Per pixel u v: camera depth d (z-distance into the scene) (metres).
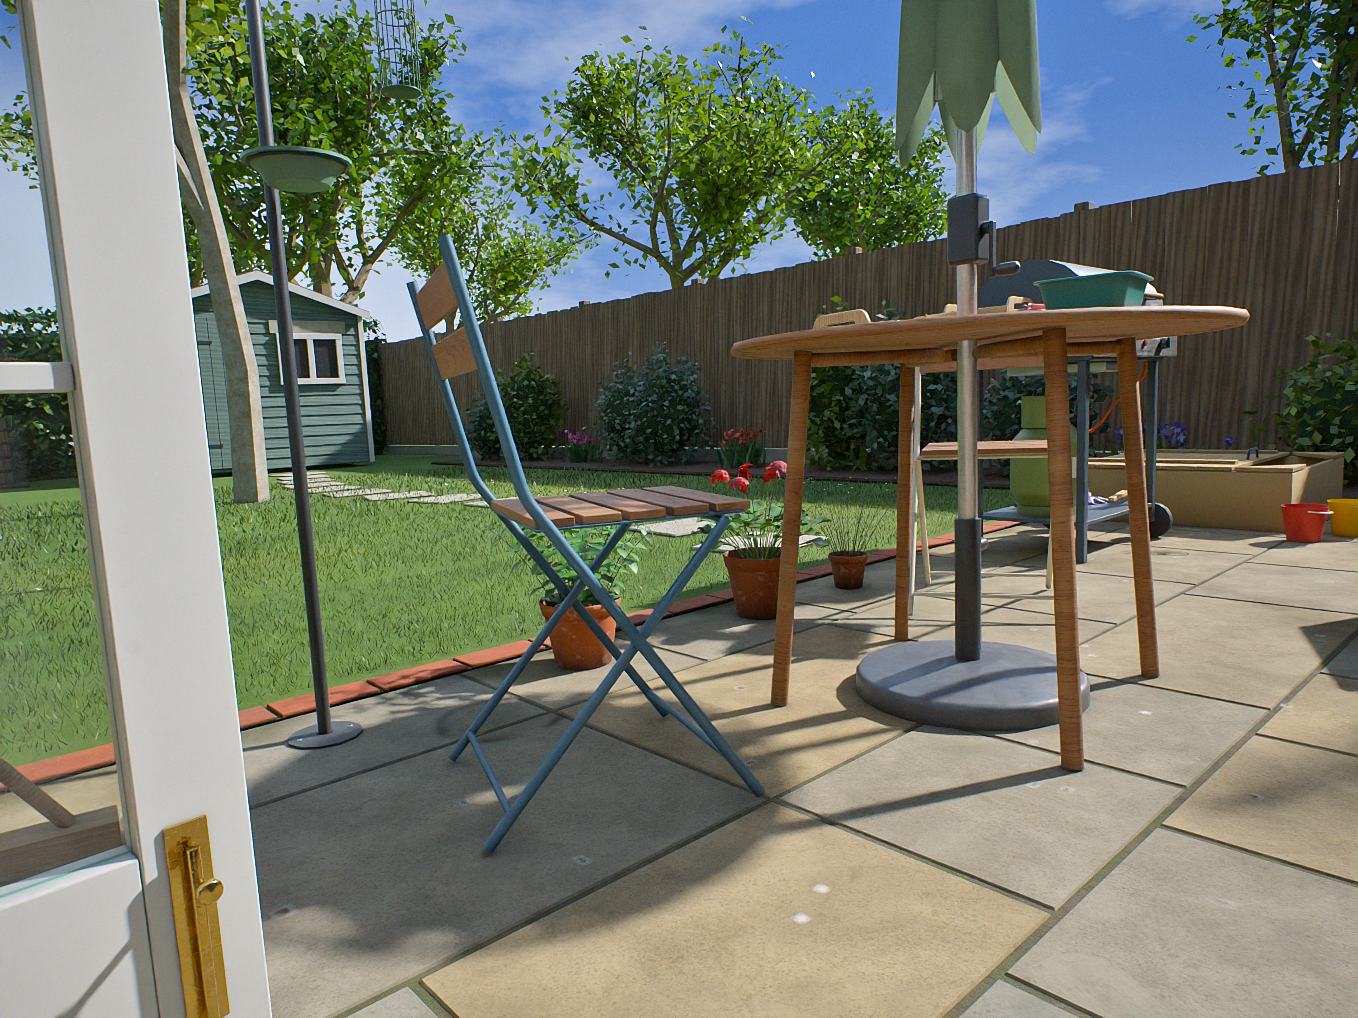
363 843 1.282
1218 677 1.827
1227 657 1.955
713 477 2.572
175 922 0.796
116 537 0.749
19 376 0.701
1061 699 1.417
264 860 1.245
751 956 0.981
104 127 0.726
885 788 1.383
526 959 0.994
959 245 1.690
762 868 1.164
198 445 0.791
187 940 0.804
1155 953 0.954
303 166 1.443
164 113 0.758
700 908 1.078
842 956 0.973
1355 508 3.288
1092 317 1.270
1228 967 0.926
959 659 1.800
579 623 2.042
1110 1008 0.873
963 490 1.755
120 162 0.736
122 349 0.744
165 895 0.792
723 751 1.329
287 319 1.617
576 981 0.952
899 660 1.850
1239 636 2.110
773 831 1.262
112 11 0.726
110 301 0.736
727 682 1.940
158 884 0.787
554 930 1.046
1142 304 3.228
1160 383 5.752
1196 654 1.987
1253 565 2.899
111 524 0.746
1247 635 2.115
